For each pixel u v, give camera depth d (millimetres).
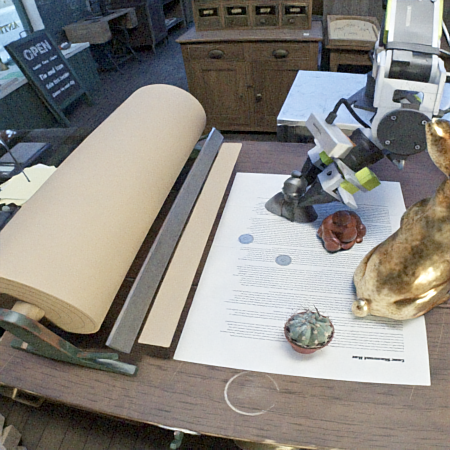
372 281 385
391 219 558
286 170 677
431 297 359
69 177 387
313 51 1843
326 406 354
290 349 410
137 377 397
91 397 379
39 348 379
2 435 987
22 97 2455
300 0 1763
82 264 328
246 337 427
